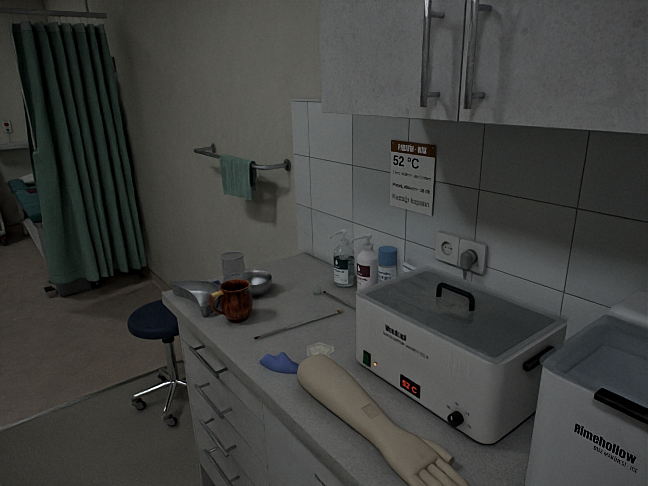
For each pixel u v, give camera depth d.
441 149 1.270
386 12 0.895
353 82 1.011
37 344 3.035
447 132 1.242
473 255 1.237
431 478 0.808
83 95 3.207
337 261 1.583
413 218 1.410
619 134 0.920
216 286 1.557
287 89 1.791
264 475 1.322
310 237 1.884
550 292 1.111
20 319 3.364
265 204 2.131
